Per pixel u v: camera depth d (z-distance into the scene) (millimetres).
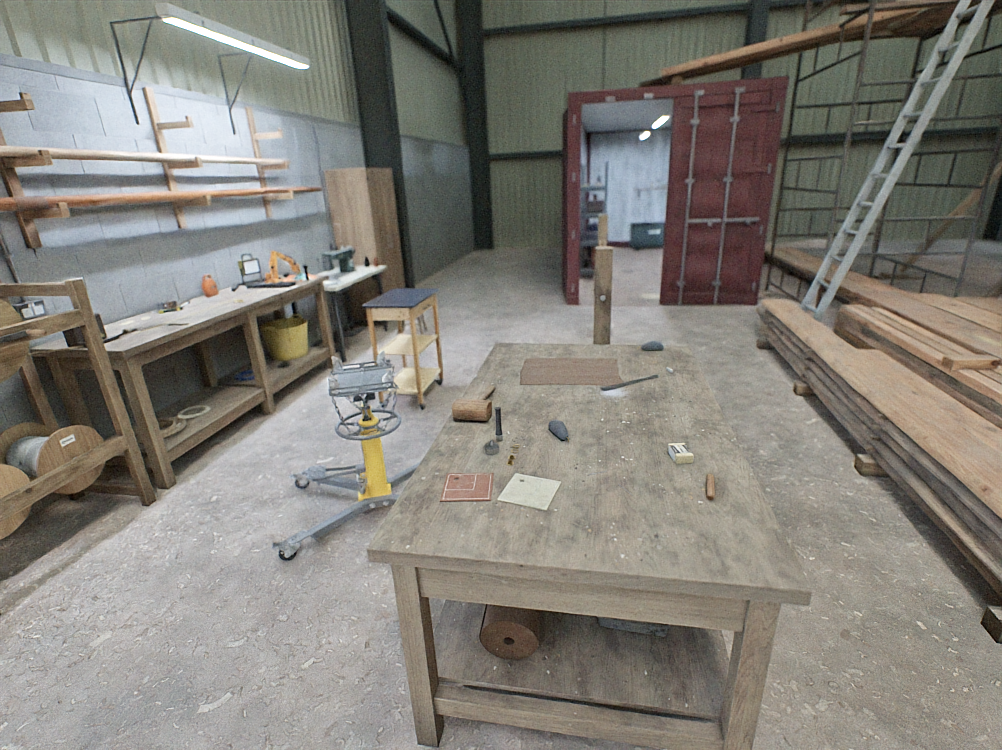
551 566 1224
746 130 5927
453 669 1616
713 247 6443
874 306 4904
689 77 6501
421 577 1381
